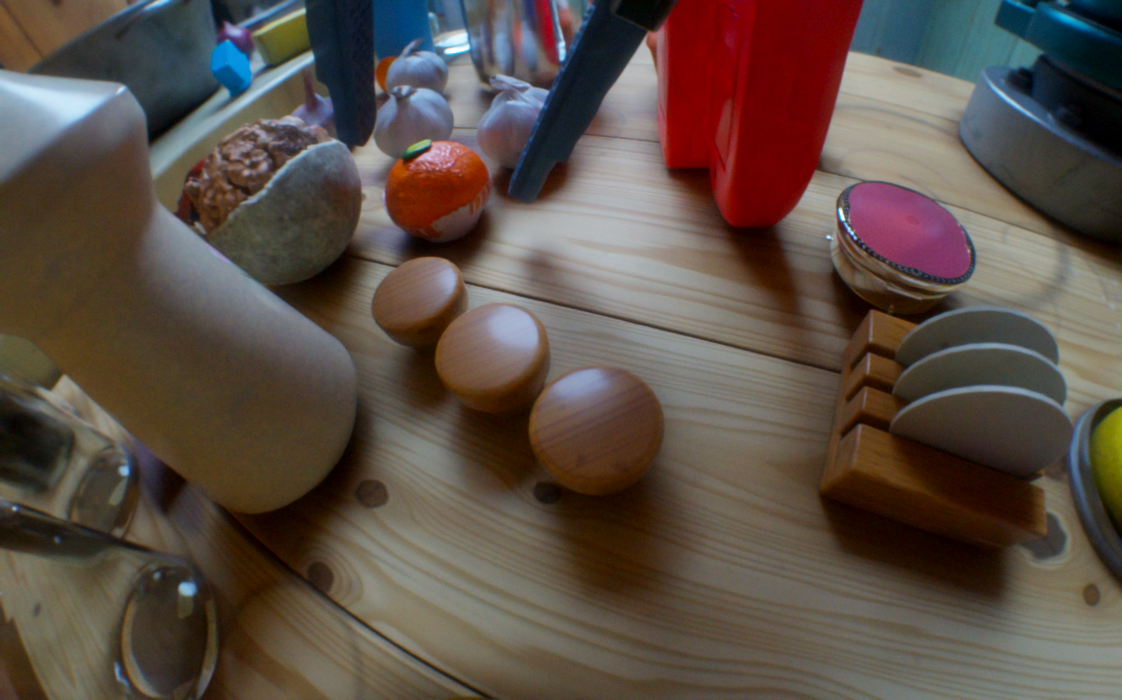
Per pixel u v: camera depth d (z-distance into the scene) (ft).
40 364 0.576
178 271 0.247
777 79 0.348
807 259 0.524
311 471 0.365
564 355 0.482
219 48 0.923
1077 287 0.420
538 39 0.799
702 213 0.602
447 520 0.380
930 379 0.283
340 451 0.400
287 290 0.624
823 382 0.415
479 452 0.422
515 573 0.344
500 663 0.295
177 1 0.756
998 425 0.226
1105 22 0.323
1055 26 0.389
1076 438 0.291
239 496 0.327
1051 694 0.175
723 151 0.476
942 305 0.447
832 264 0.513
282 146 0.456
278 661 0.295
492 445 0.425
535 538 0.362
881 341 0.348
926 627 0.249
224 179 0.432
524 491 0.391
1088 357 0.353
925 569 0.280
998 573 0.255
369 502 0.398
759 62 0.338
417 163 0.538
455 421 0.447
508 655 0.299
